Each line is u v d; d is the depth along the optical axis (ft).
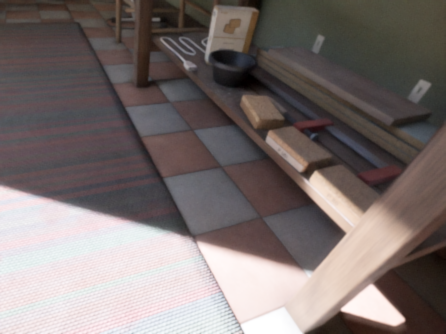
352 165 1.842
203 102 3.723
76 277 1.783
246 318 1.706
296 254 2.078
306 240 2.181
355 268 1.259
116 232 2.063
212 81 2.641
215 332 1.612
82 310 1.639
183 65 2.897
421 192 0.973
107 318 1.619
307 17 3.162
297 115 2.288
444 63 2.144
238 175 2.687
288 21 3.410
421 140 1.804
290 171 1.790
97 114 3.242
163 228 2.125
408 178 1.002
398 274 2.033
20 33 5.063
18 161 2.541
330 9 2.901
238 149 3.001
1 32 5.021
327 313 1.479
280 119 2.027
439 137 0.900
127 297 1.719
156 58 4.759
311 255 2.082
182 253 1.979
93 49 4.830
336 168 1.649
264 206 2.413
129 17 6.506
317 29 3.075
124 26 5.991
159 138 3.027
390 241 1.098
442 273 2.061
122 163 2.639
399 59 2.416
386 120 1.893
